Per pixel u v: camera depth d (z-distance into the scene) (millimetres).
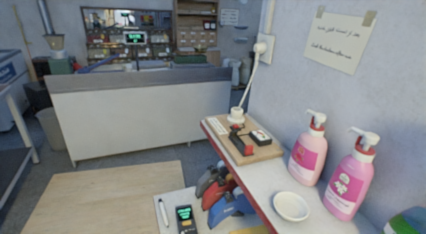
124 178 2013
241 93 4507
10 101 1938
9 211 1767
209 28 4117
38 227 1535
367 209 436
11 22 3173
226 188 806
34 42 3376
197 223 783
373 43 387
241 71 4692
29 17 3221
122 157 2465
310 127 477
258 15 4564
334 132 488
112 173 2061
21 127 2066
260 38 693
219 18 4289
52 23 3352
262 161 588
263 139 616
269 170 557
